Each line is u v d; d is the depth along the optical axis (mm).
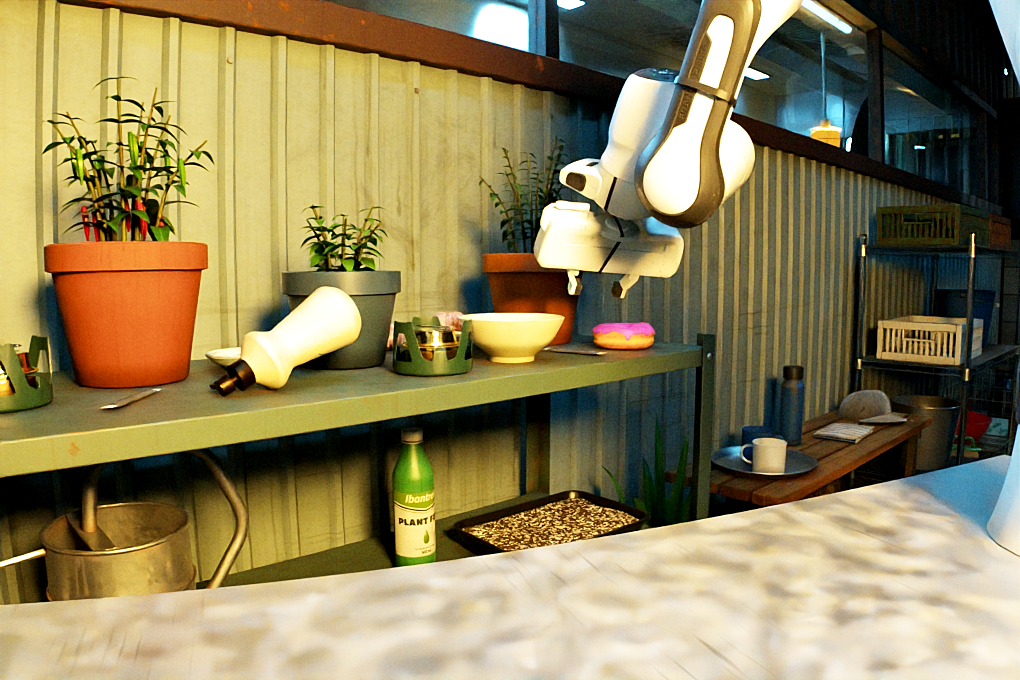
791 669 324
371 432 1295
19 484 908
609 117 1681
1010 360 4677
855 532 498
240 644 351
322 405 695
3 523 885
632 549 486
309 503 1222
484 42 1375
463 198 1405
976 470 634
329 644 356
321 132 1187
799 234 2385
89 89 937
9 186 878
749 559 461
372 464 1300
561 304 1174
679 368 1096
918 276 3291
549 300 1163
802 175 2367
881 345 2617
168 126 1008
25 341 907
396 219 1305
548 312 1167
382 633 369
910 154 5097
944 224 2401
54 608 374
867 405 2291
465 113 1394
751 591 413
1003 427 3585
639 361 1026
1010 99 4532
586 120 1628
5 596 893
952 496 564
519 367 929
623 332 1099
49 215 907
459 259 1409
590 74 1584
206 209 1070
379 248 1283
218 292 1093
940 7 3552
